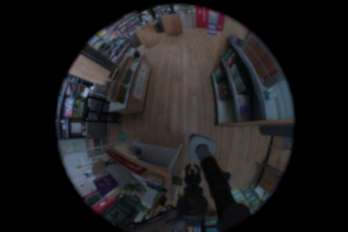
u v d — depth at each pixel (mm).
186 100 1103
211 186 199
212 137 977
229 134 902
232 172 811
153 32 882
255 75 170
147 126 1263
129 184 401
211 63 992
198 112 1049
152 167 371
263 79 129
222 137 933
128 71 715
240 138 835
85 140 863
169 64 1226
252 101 390
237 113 459
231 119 771
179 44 1208
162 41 1403
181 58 1163
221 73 678
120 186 259
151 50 1464
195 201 57
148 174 363
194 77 1080
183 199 71
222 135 935
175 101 1148
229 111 782
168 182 327
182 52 1166
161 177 322
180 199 72
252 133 756
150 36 1002
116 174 287
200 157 522
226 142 908
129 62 792
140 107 1134
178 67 1168
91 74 736
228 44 269
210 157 434
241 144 820
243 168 743
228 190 132
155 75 1293
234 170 804
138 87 998
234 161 830
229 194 110
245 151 779
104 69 1159
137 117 1340
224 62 481
